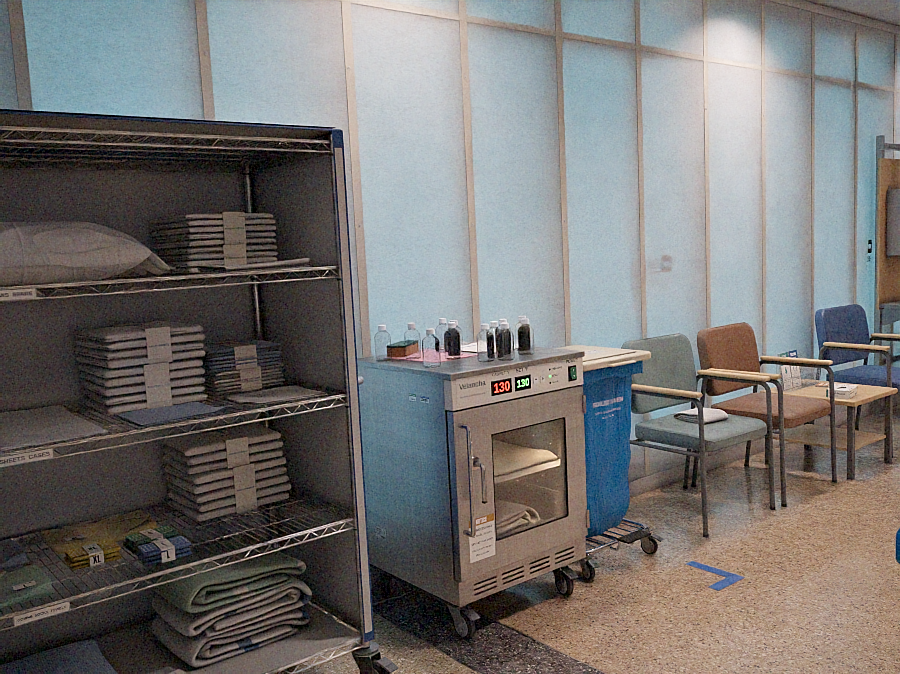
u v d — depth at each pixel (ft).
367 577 8.372
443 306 11.763
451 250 11.790
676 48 14.653
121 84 8.870
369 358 10.594
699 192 15.327
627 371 11.448
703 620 9.839
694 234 15.312
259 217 8.471
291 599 8.497
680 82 14.783
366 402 10.437
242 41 9.674
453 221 11.780
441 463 9.341
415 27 11.173
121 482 8.810
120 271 7.238
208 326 9.296
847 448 14.980
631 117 14.018
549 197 12.933
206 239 8.259
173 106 9.224
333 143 7.833
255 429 8.987
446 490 9.323
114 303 8.651
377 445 10.347
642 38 14.069
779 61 16.717
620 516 11.876
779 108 16.825
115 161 8.525
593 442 11.313
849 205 18.863
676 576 11.140
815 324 17.373
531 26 12.470
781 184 17.051
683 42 14.765
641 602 10.403
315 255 8.547
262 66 9.849
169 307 9.018
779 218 17.079
